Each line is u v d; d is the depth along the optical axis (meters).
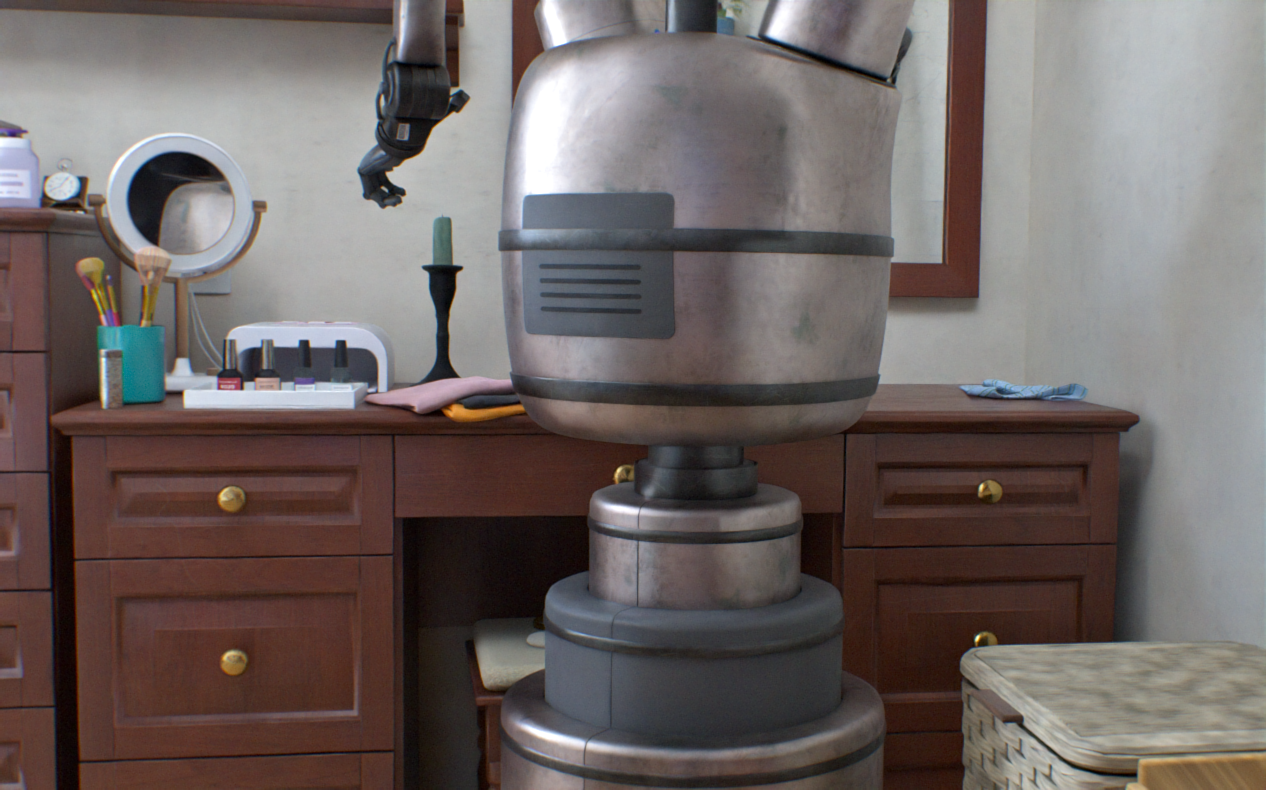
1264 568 1.728
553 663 1.506
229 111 2.258
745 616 1.435
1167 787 1.132
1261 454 1.735
